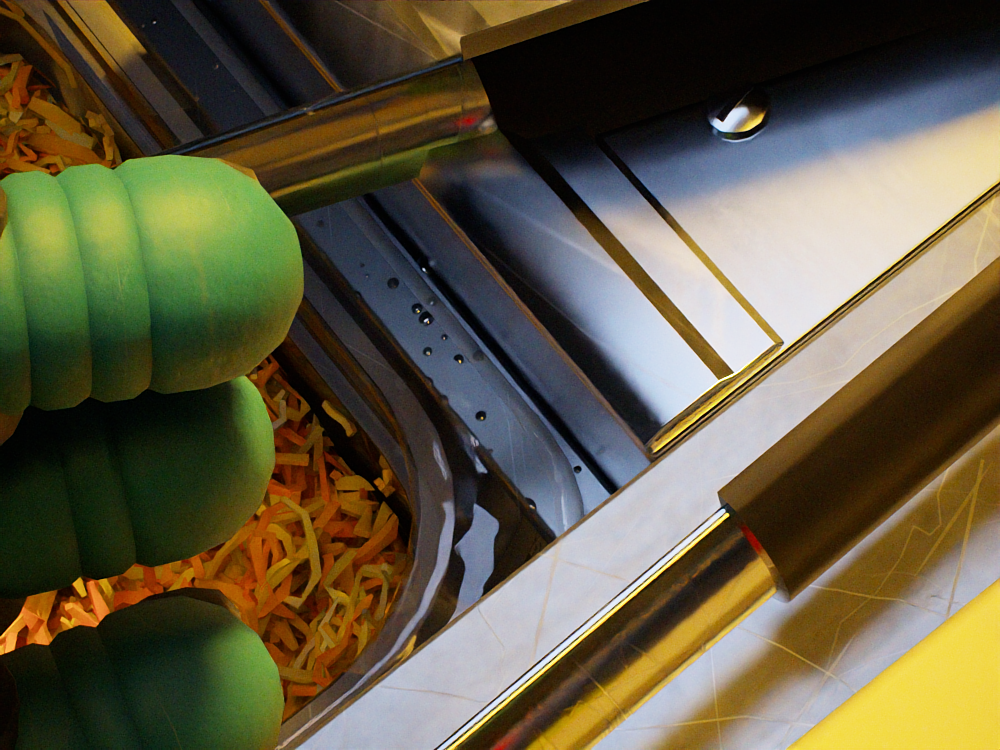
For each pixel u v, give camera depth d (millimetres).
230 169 153
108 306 145
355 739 259
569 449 322
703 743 252
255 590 356
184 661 167
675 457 263
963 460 257
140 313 146
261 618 356
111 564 163
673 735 253
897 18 272
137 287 146
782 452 232
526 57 271
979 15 274
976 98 270
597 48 272
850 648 253
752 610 238
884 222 268
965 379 234
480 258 275
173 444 160
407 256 335
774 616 255
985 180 267
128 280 145
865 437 232
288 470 372
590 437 302
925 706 235
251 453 163
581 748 234
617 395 264
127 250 145
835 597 255
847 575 256
